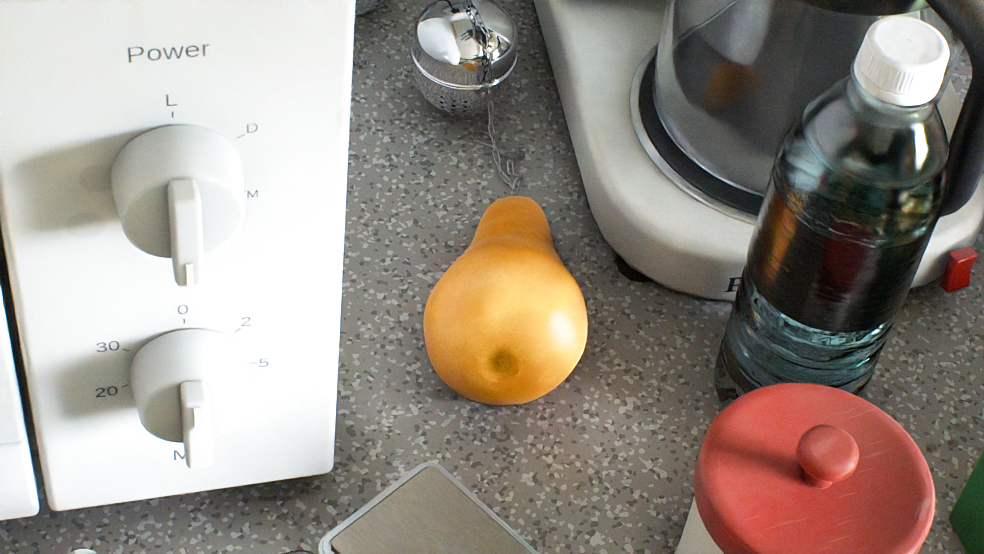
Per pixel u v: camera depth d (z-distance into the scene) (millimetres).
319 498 700
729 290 769
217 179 521
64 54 498
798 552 607
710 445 632
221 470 669
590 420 740
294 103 534
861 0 692
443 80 820
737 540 608
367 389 739
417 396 739
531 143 847
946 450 749
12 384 602
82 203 545
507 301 696
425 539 671
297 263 590
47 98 509
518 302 697
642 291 791
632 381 756
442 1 825
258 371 629
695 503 648
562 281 709
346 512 697
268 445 664
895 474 633
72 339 592
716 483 621
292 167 555
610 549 698
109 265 569
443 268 788
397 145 837
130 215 522
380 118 848
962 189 713
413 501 682
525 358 700
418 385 743
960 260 777
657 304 787
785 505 619
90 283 573
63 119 517
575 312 707
